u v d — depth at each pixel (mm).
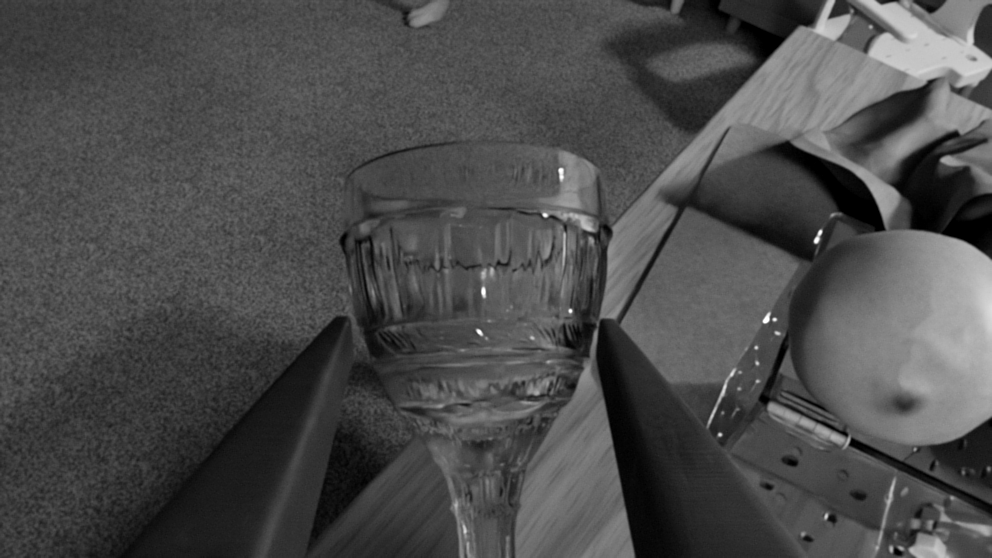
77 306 1302
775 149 576
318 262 1412
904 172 563
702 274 491
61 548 1057
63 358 1238
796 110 615
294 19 1874
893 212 488
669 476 146
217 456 149
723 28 2038
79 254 1370
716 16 2071
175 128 1595
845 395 226
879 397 219
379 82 1755
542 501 390
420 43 1863
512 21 1961
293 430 157
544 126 1716
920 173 544
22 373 1215
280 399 167
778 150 576
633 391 173
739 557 128
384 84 1752
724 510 138
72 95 1627
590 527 383
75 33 1757
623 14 2032
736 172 555
